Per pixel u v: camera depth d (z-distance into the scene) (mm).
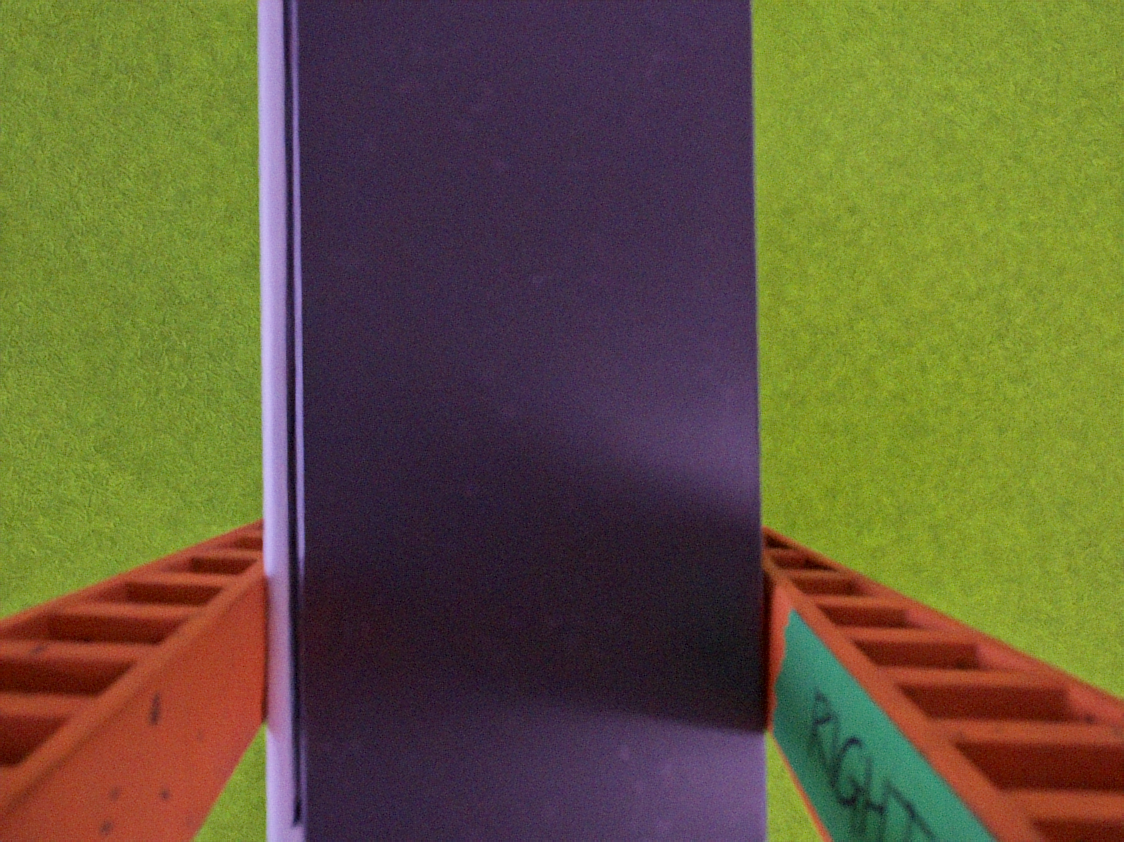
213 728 67
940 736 53
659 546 82
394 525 80
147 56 218
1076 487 233
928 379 230
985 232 232
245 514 218
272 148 80
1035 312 233
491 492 81
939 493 230
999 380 232
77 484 216
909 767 53
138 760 54
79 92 217
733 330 83
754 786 83
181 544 217
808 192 229
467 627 81
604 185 82
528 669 81
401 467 80
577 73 82
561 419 82
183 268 218
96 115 217
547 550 81
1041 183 233
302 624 79
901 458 230
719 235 83
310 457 79
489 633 81
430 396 81
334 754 79
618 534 82
